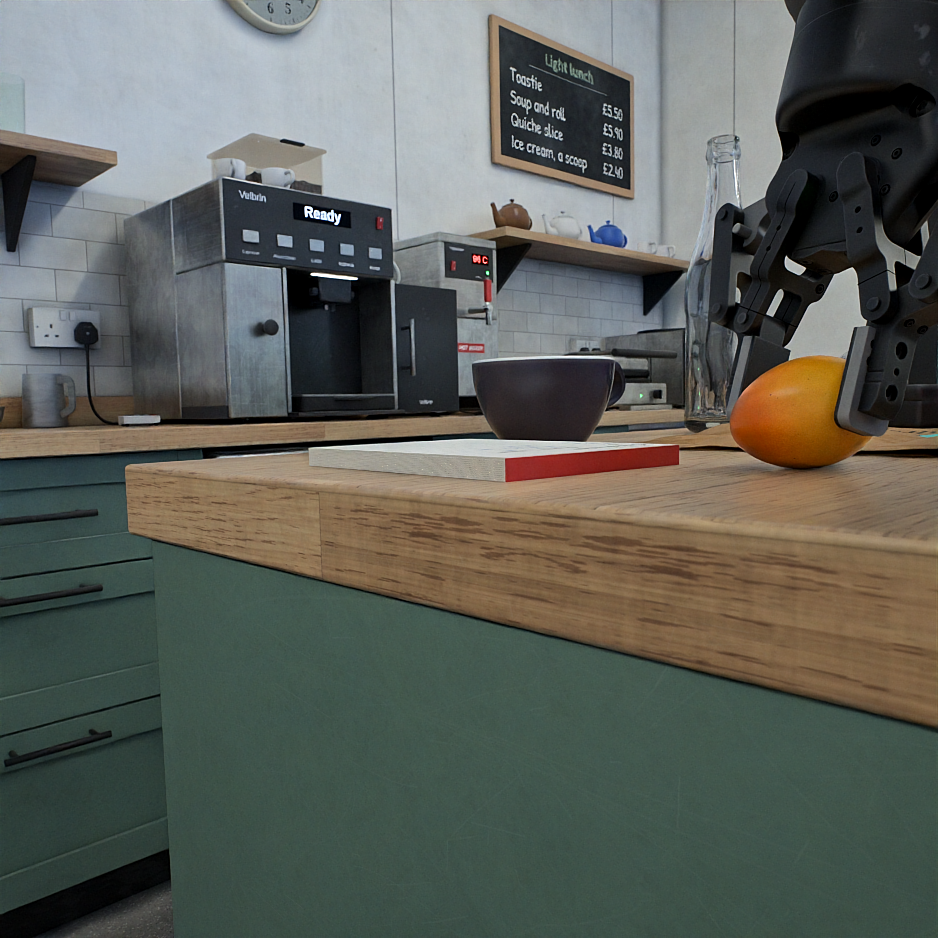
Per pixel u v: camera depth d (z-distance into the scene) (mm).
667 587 214
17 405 1913
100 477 1461
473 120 2877
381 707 311
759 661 197
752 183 3368
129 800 1532
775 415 322
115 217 2052
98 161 1796
